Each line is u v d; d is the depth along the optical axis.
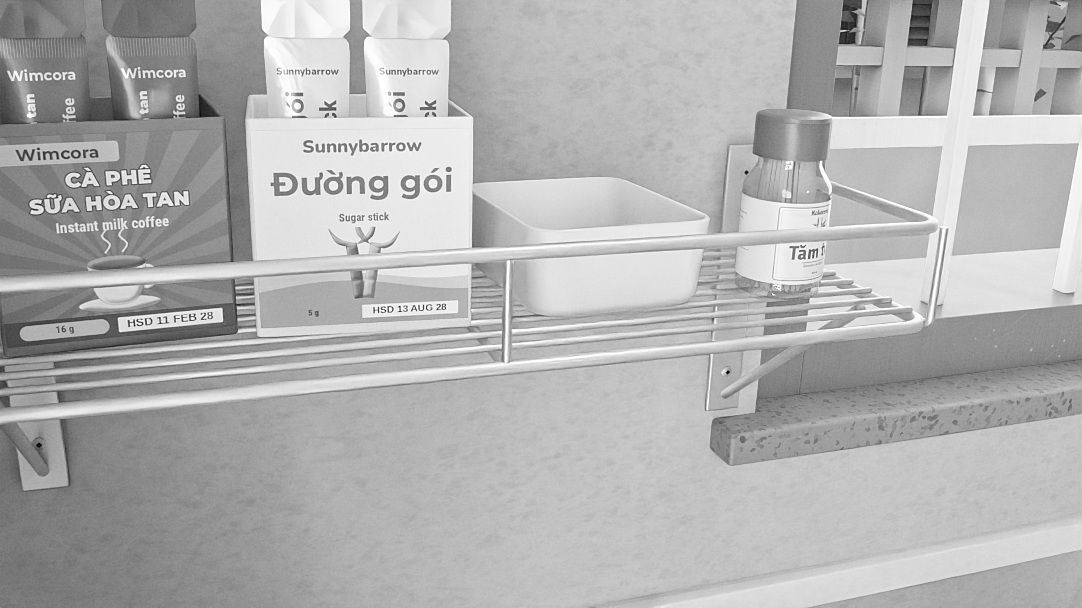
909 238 2.460
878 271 0.801
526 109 0.534
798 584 0.680
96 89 0.464
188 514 0.541
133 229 0.378
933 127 0.689
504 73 0.524
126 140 0.367
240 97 0.486
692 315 0.447
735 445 0.613
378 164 0.392
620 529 0.636
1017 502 0.747
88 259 0.375
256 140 0.379
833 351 0.673
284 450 0.548
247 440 0.539
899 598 0.737
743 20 0.558
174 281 0.342
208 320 0.399
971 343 0.711
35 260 0.367
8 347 0.372
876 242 2.431
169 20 0.372
